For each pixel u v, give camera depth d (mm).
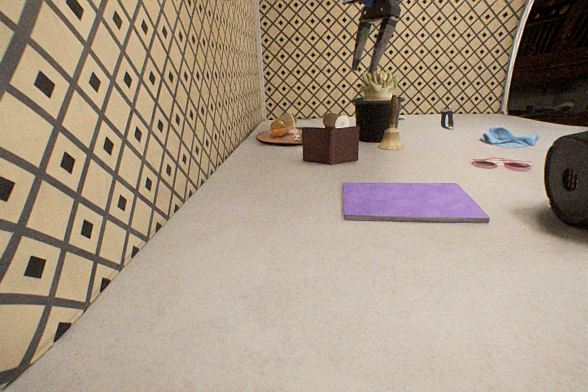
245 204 615
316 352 282
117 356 282
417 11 1502
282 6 1529
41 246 287
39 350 286
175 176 597
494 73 1584
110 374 264
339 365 268
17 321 266
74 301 326
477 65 1575
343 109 1696
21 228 268
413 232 481
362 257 423
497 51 1545
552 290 339
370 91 1056
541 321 299
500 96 1623
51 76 302
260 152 1024
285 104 1702
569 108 2421
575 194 457
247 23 1341
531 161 807
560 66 2403
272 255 437
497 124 1349
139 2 466
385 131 989
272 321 320
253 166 870
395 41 1560
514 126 1296
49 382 262
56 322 302
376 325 309
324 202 607
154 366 272
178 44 617
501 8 1478
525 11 1466
